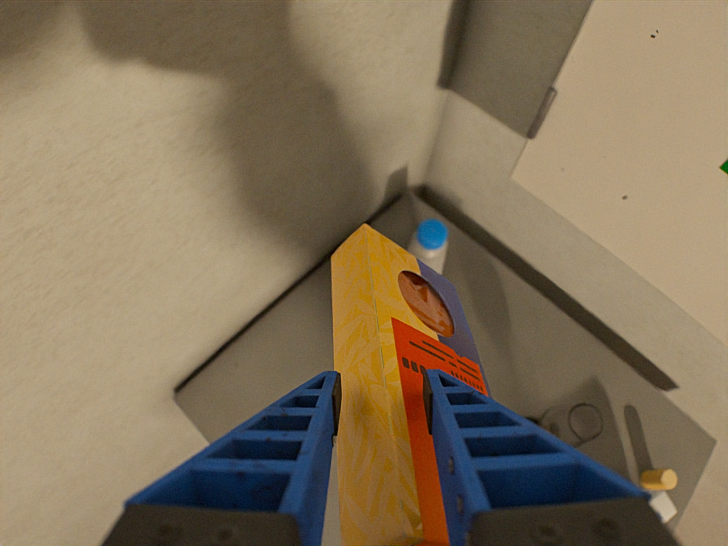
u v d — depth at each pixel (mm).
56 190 235
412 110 529
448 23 450
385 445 116
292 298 585
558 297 687
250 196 396
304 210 493
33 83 184
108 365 388
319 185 481
